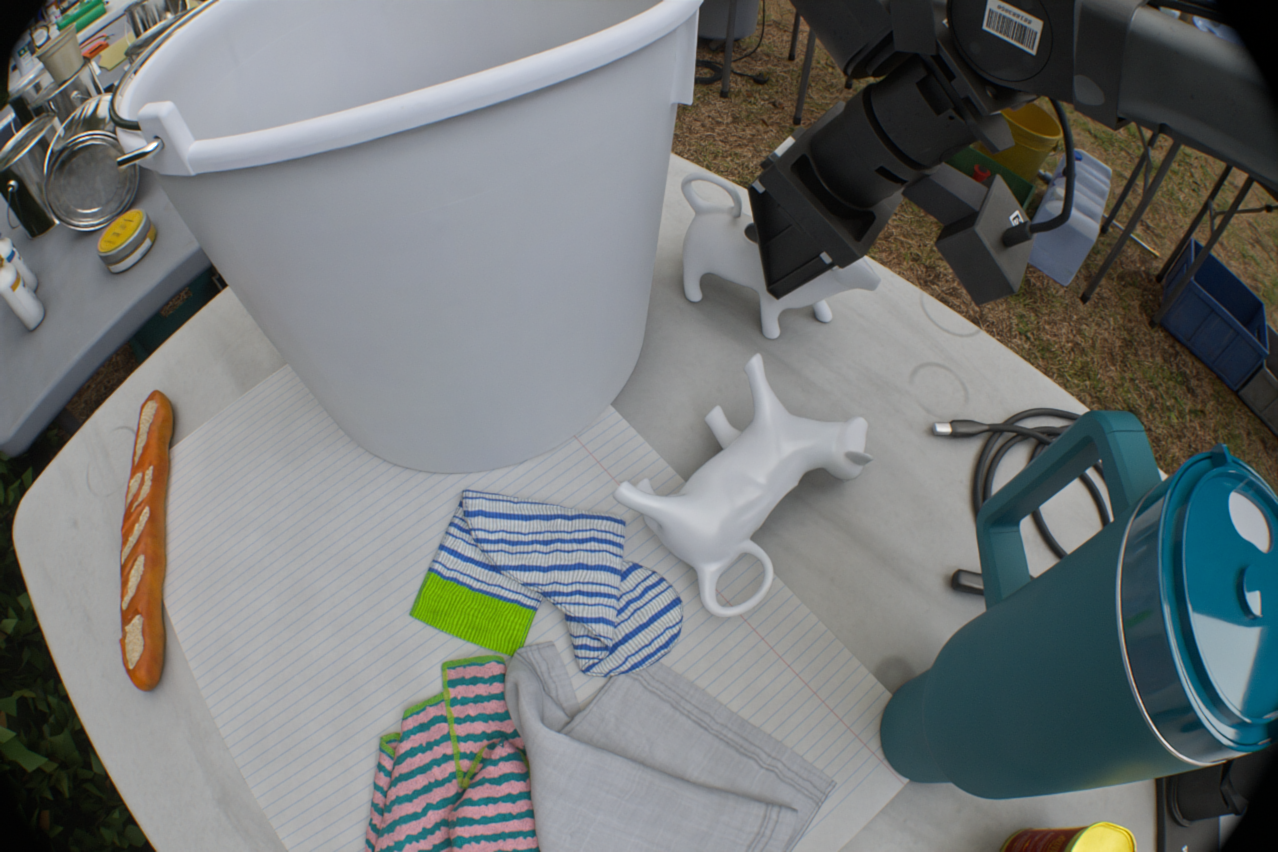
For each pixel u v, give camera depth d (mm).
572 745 301
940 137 275
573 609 365
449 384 328
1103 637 142
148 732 319
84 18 1295
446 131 197
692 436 444
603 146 247
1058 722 159
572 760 298
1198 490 132
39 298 543
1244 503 136
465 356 311
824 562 397
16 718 460
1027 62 205
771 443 377
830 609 381
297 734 333
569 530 393
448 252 247
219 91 309
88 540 390
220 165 177
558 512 402
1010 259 305
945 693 241
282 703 342
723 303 505
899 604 381
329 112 408
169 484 419
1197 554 126
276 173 192
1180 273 1461
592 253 299
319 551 397
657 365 474
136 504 381
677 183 583
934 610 378
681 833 300
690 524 359
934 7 236
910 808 312
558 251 280
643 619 374
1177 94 147
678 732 342
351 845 299
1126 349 1453
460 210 230
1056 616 173
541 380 358
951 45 234
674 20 216
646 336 487
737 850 295
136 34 854
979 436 444
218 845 285
